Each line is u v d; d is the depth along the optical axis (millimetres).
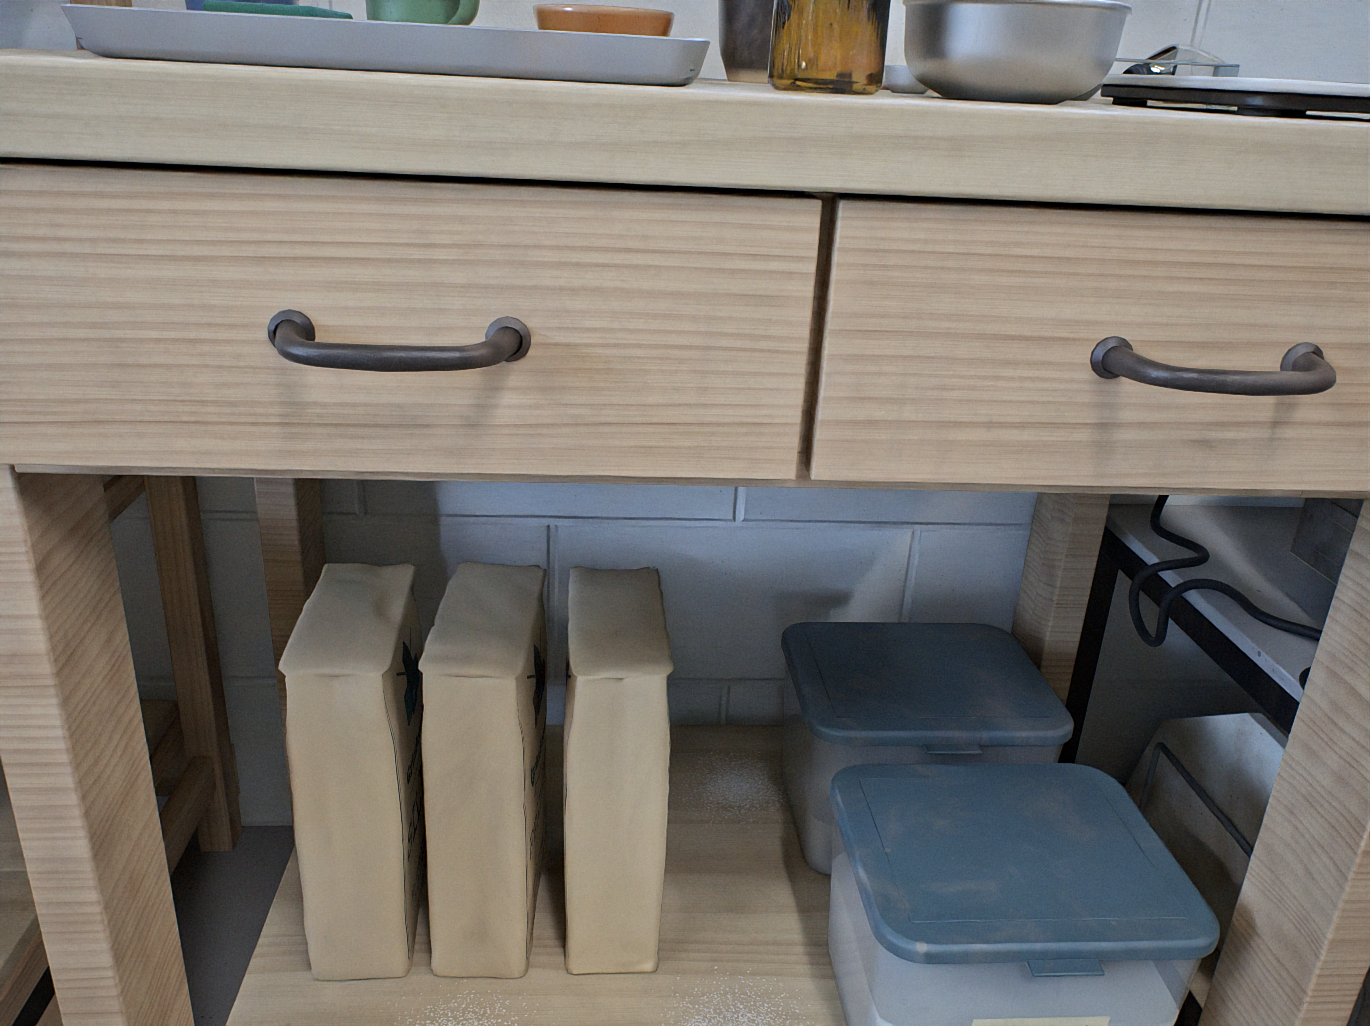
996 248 490
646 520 1175
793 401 511
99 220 457
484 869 846
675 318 492
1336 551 921
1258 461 541
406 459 509
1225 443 536
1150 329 510
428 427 503
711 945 940
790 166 460
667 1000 882
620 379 501
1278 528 1158
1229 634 946
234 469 526
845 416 516
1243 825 1062
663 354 498
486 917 864
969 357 509
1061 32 535
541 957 918
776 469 524
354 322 482
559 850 1043
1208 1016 834
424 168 450
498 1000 874
